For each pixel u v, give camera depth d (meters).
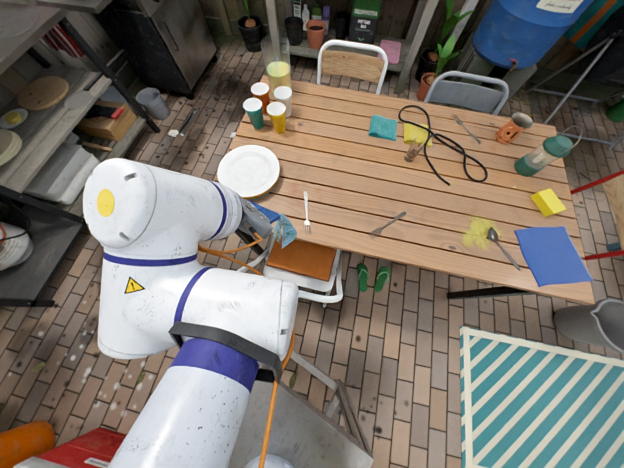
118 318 0.236
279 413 0.642
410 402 1.231
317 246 1.039
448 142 0.971
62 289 1.431
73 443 1.015
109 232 0.220
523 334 1.363
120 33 1.577
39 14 1.101
